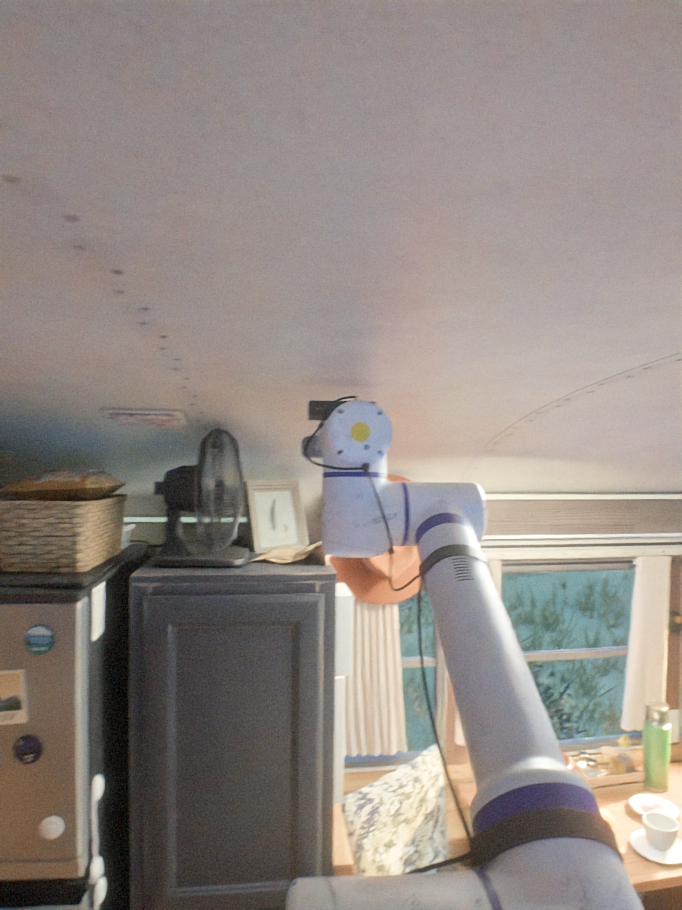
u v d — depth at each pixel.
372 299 0.604
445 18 0.188
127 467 1.608
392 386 1.090
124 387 1.082
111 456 1.549
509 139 0.274
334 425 0.838
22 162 0.306
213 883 1.149
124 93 0.240
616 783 1.741
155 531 1.713
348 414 0.842
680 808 1.654
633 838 1.501
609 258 0.459
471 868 1.761
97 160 0.306
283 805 1.174
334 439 0.836
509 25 0.190
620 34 0.191
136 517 1.699
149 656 1.137
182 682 1.153
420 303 0.617
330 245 0.446
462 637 0.628
